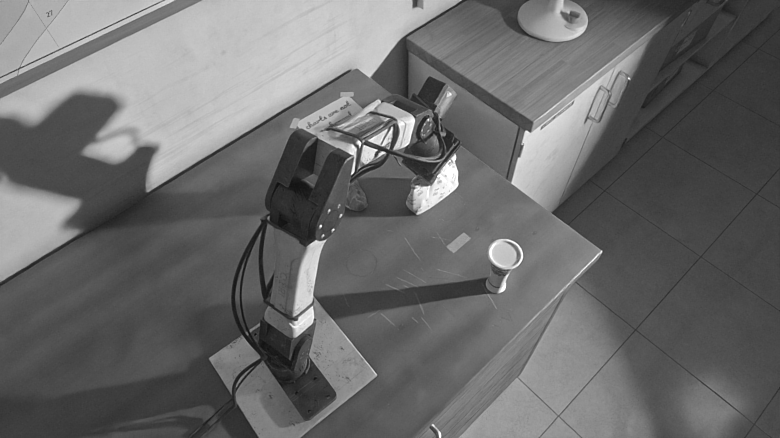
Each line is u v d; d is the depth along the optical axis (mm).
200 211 1176
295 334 828
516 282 1059
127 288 1075
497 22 1520
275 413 921
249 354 981
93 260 1113
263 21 1145
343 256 1103
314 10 1224
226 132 1269
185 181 1225
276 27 1179
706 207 2230
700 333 1926
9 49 824
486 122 1441
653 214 2218
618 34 1476
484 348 985
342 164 667
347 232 1136
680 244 2134
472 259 1091
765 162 2355
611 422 1763
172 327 1025
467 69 1412
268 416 918
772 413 1766
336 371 959
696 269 2070
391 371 966
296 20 1206
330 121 1319
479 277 1068
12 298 1069
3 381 974
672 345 1903
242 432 914
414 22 1500
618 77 1600
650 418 1767
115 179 1135
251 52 1174
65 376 977
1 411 944
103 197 1142
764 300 1991
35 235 1085
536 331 1330
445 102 919
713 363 1864
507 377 1540
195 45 1068
